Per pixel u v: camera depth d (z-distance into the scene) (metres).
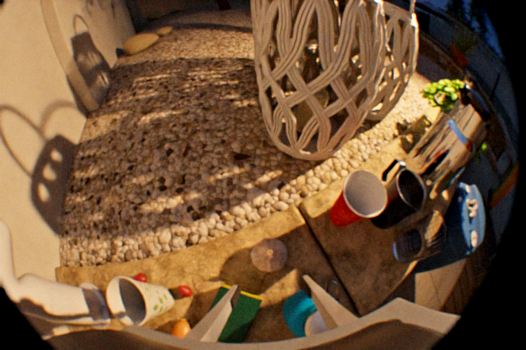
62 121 0.481
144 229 0.333
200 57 0.921
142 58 1.091
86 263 0.254
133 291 0.180
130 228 0.331
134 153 0.492
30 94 0.268
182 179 0.410
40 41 0.269
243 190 0.381
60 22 0.327
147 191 0.396
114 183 0.419
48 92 0.384
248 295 0.200
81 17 0.505
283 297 0.210
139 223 0.341
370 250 0.232
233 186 0.393
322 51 0.199
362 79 0.214
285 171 0.407
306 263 0.245
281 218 0.308
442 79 0.772
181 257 0.270
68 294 0.108
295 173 0.401
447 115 0.177
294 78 0.251
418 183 0.202
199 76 0.768
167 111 0.616
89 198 0.379
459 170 0.153
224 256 0.270
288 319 0.139
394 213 0.209
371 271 0.203
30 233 0.164
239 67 0.779
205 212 0.354
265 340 0.156
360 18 0.155
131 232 0.327
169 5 3.066
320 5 0.163
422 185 0.191
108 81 0.893
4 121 0.135
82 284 0.186
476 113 0.090
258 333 0.167
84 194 0.395
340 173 0.385
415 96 0.576
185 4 3.206
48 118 0.385
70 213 0.349
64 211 0.351
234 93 0.642
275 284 0.228
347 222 0.241
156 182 0.417
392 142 0.393
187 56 0.956
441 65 1.019
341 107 0.251
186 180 0.414
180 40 1.239
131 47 1.168
